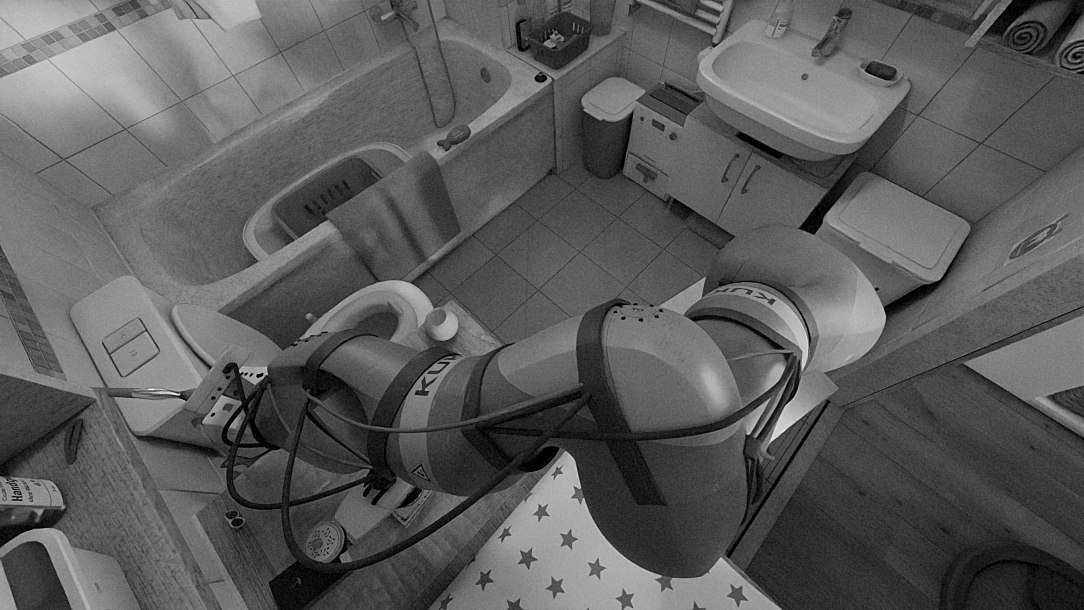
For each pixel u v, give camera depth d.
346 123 1.959
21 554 0.338
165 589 0.375
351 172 1.952
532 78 1.837
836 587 1.420
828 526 1.506
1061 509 1.517
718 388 0.277
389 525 0.738
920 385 1.742
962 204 1.494
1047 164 1.271
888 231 1.410
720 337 0.411
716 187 1.804
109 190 1.531
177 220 1.636
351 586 0.696
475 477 0.359
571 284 2.006
